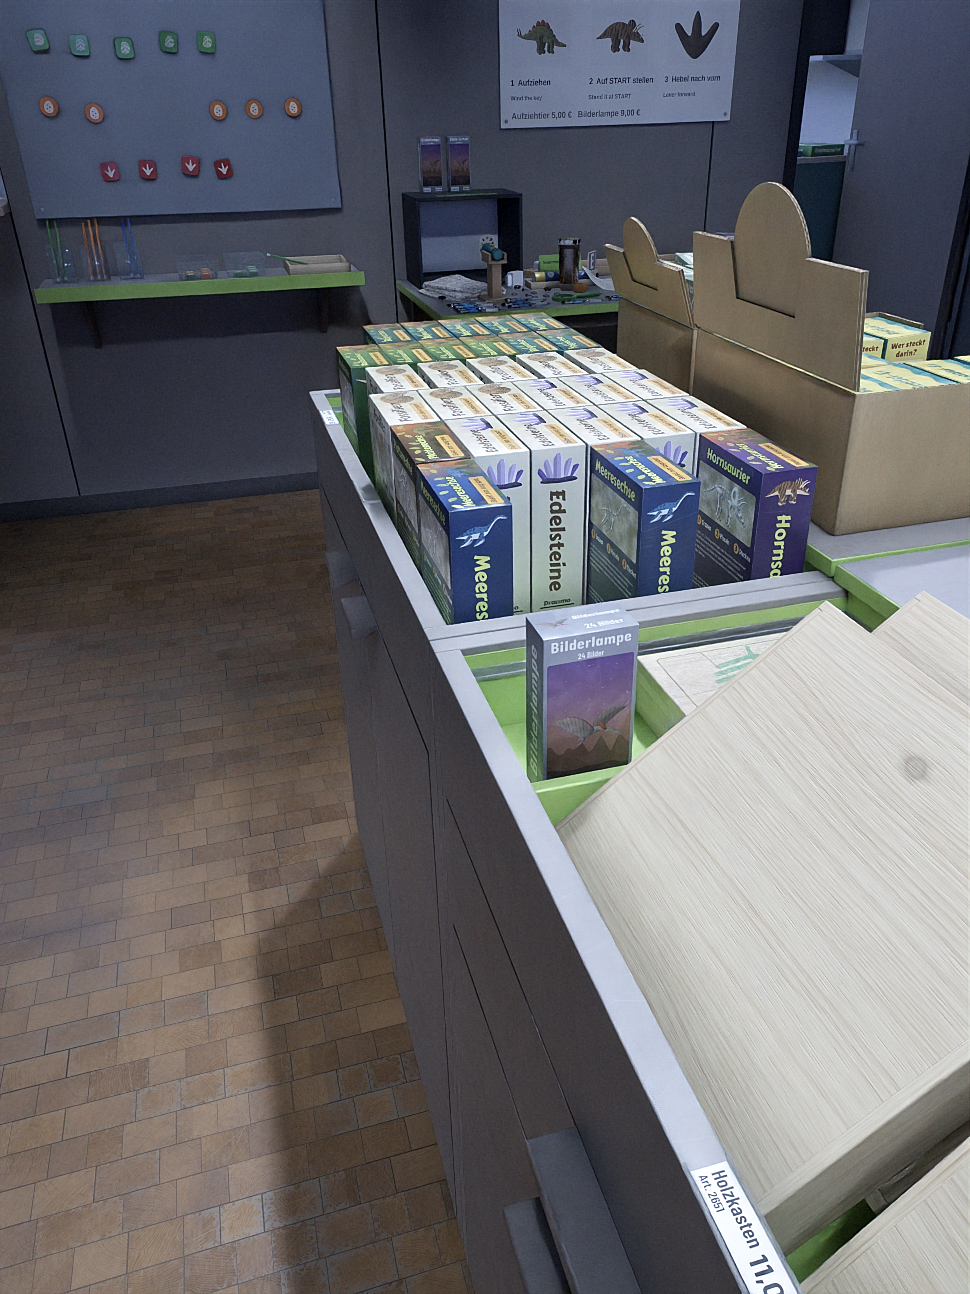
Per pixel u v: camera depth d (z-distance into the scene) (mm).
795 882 551
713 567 1042
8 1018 1644
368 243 3491
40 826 2074
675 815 635
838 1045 482
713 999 538
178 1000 1666
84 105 3077
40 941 1791
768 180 3782
